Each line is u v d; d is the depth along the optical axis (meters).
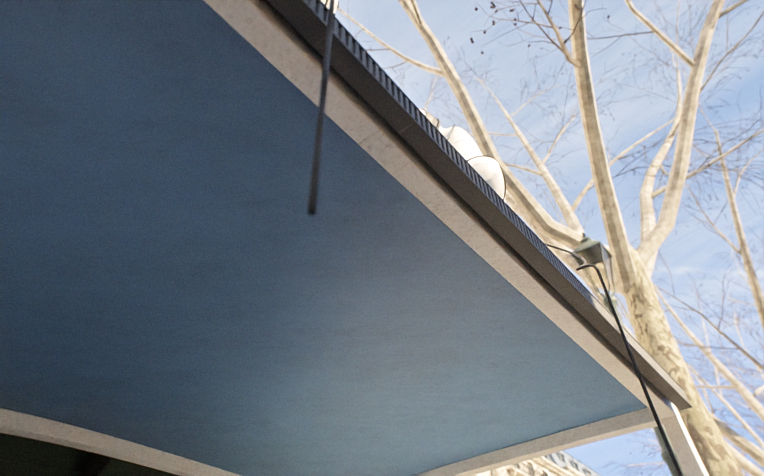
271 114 0.722
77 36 0.643
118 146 0.759
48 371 1.217
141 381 1.264
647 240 7.141
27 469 1.770
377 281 1.000
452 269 0.976
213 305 1.046
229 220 0.872
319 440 1.547
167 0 0.611
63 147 0.760
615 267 6.741
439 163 0.753
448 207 0.806
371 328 1.119
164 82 0.686
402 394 1.344
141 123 0.731
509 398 1.367
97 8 0.619
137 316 1.068
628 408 1.413
